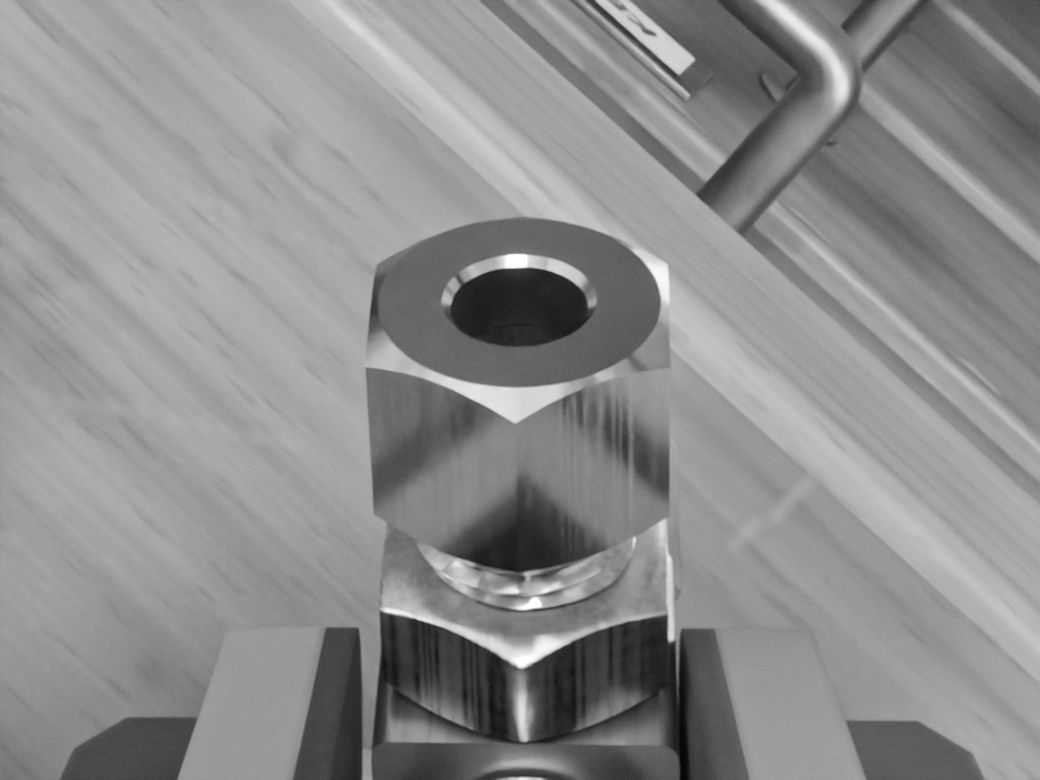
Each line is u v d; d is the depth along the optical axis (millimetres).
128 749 147
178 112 319
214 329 322
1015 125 661
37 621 332
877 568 305
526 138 313
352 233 316
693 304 309
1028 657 303
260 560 324
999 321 515
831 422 308
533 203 310
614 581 148
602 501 142
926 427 327
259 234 319
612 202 316
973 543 306
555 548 142
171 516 326
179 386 324
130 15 319
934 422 331
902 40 652
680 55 505
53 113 323
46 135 324
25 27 323
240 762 132
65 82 322
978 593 303
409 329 142
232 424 323
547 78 336
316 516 321
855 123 560
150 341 324
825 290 459
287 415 321
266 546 323
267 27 315
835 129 419
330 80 314
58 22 322
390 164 314
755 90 529
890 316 477
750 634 151
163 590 327
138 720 151
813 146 420
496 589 146
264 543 323
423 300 144
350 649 149
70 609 331
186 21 318
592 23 491
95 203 323
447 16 329
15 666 334
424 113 312
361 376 318
